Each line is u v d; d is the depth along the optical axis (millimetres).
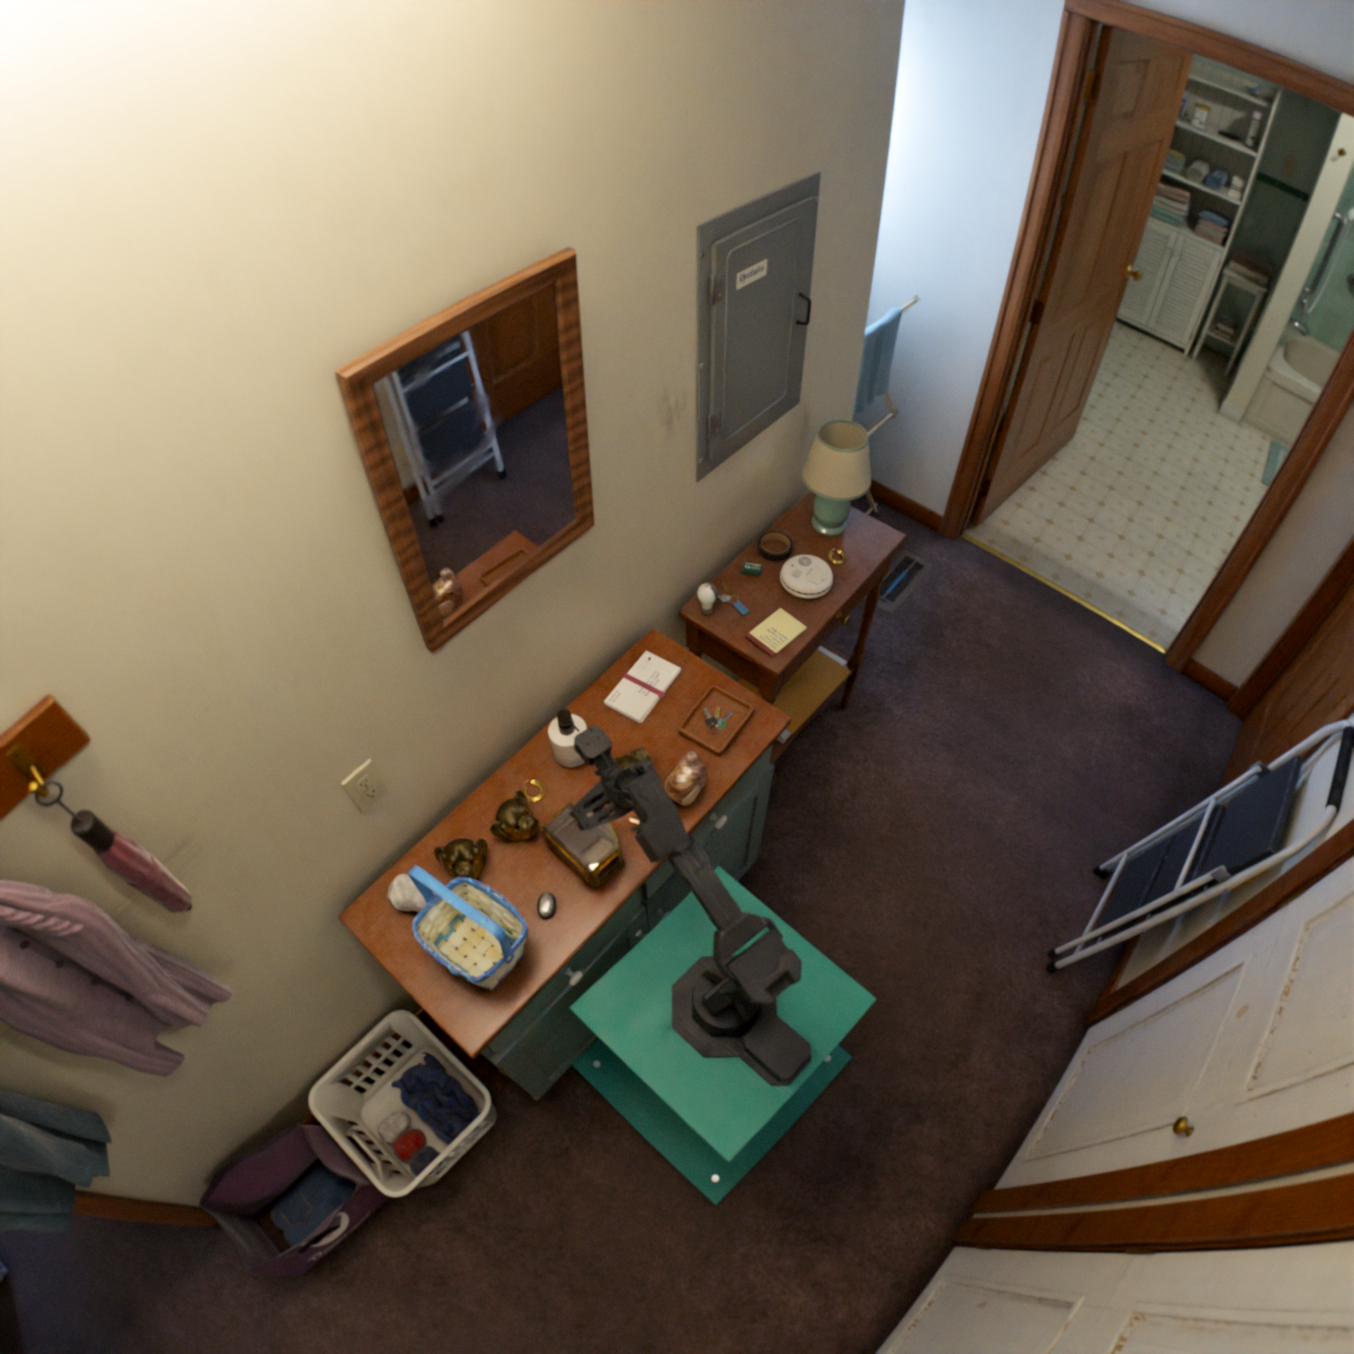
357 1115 1960
